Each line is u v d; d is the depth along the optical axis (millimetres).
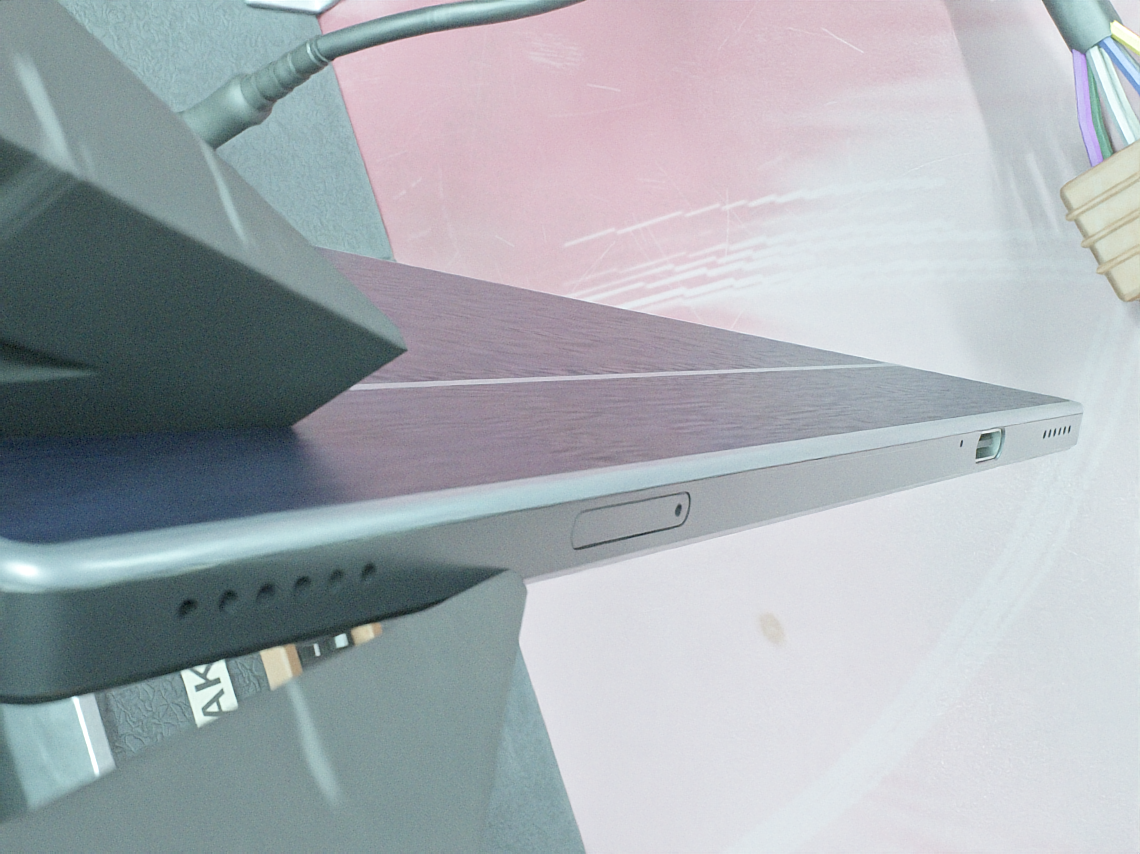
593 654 328
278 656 277
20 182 51
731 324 296
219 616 59
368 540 66
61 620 53
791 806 303
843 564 289
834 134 278
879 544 284
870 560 285
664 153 300
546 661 336
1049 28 253
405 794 51
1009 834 276
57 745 250
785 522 295
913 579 281
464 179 332
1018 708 272
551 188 318
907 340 275
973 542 273
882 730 289
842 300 282
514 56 319
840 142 278
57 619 53
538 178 320
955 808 282
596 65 307
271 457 75
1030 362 262
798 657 298
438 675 60
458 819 54
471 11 260
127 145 58
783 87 283
